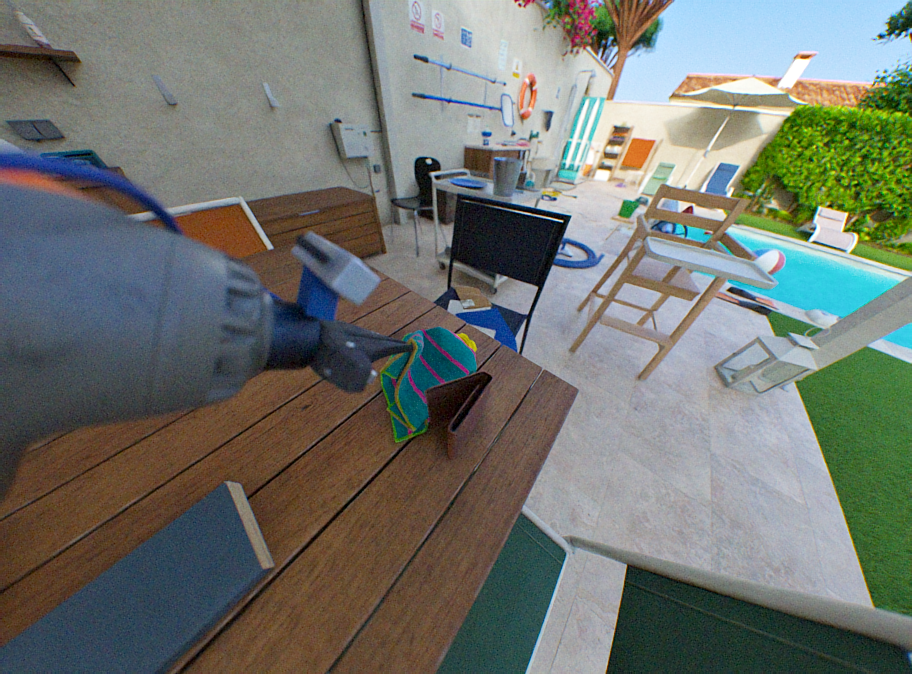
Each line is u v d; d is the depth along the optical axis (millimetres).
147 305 79
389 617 182
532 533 449
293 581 193
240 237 778
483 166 3257
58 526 202
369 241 2117
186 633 154
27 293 57
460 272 2105
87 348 68
